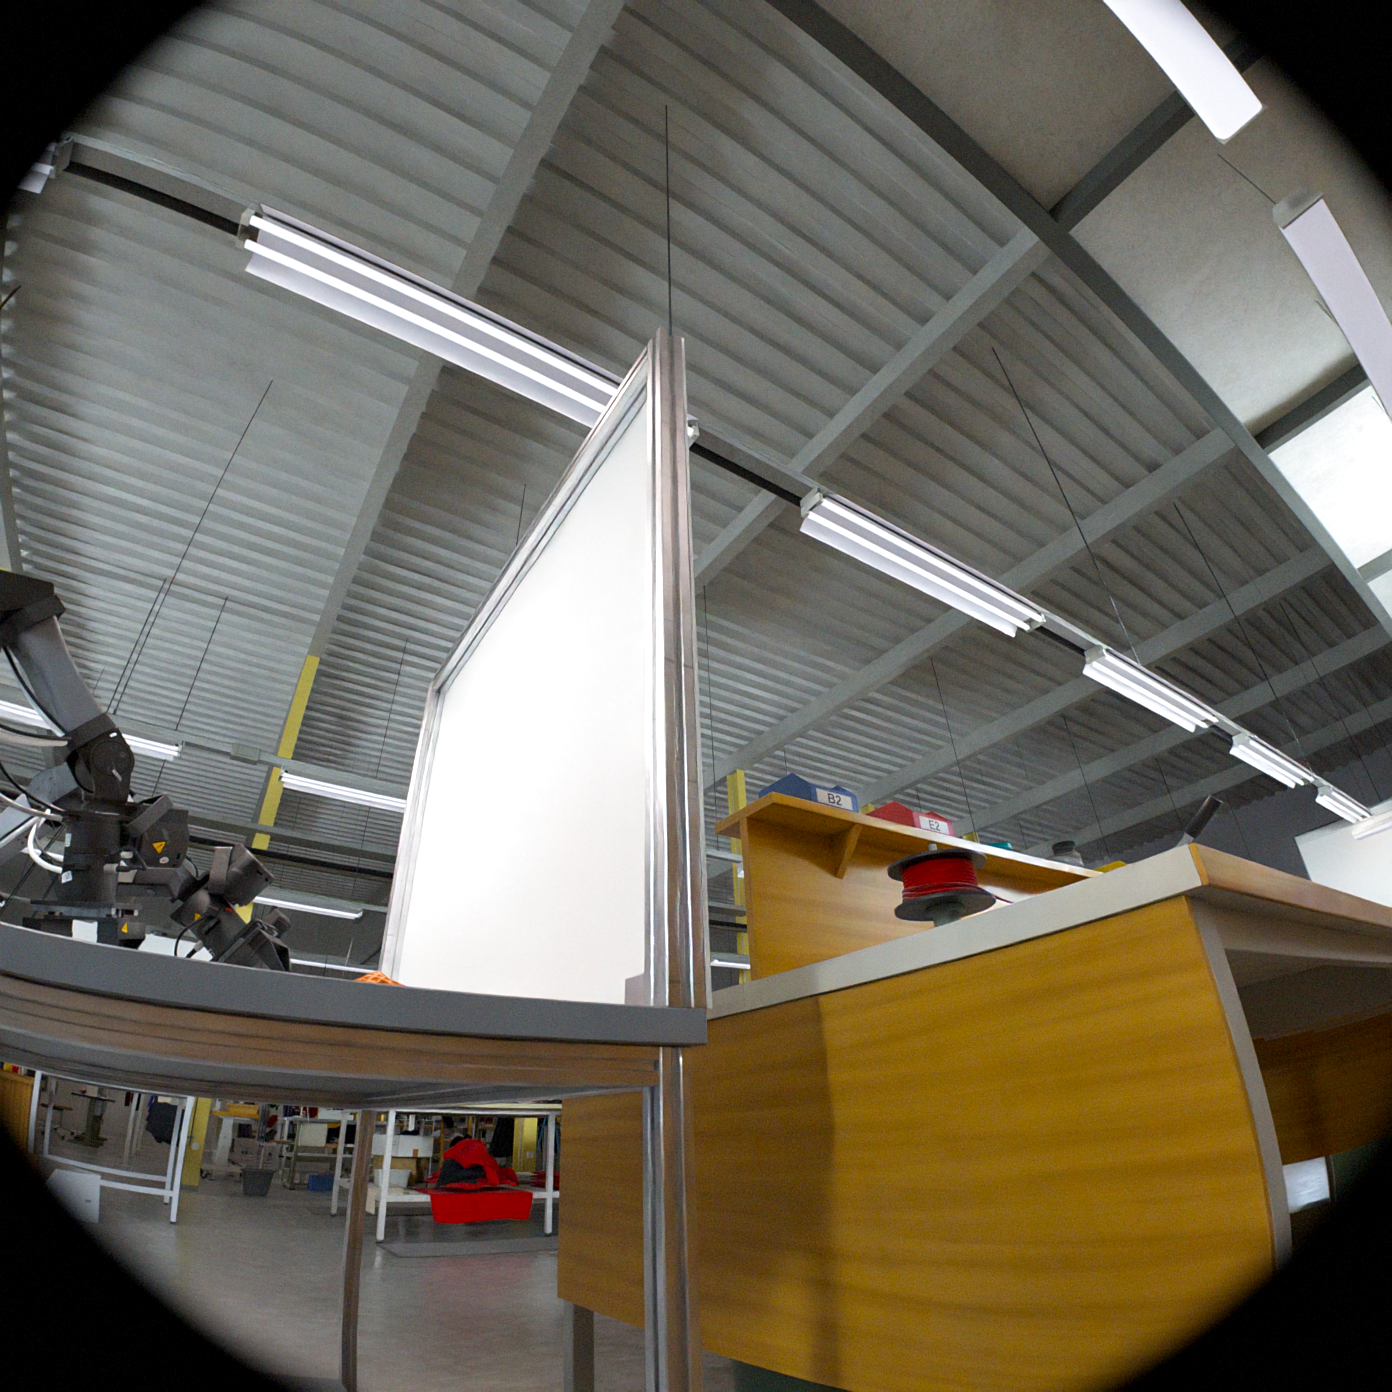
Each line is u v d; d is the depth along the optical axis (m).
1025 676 11.193
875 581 9.124
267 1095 1.310
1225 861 0.572
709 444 2.787
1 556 7.370
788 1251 0.762
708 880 18.041
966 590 3.535
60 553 7.997
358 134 4.733
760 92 4.682
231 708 11.197
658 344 1.124
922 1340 0.595
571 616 1.229
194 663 10.073
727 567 8.895
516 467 7.374
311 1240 4.038
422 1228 4.939
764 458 2.892
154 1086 1.201
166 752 4.477
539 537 1.500
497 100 4.583
